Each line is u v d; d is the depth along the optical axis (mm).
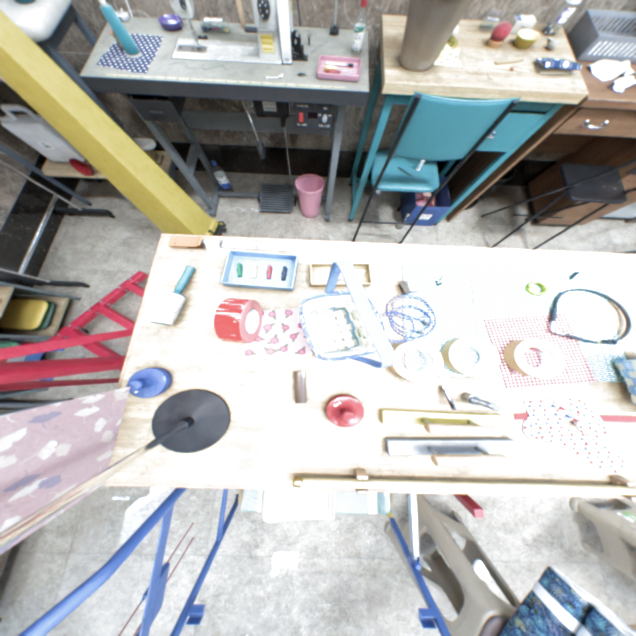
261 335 425
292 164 1433
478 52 710
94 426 281
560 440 386
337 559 964
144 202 913
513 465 376
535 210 1444
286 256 449
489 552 985
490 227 1453
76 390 1121
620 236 1460
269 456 371
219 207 1441
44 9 608
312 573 949
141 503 1000
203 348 416
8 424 199
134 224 1390
